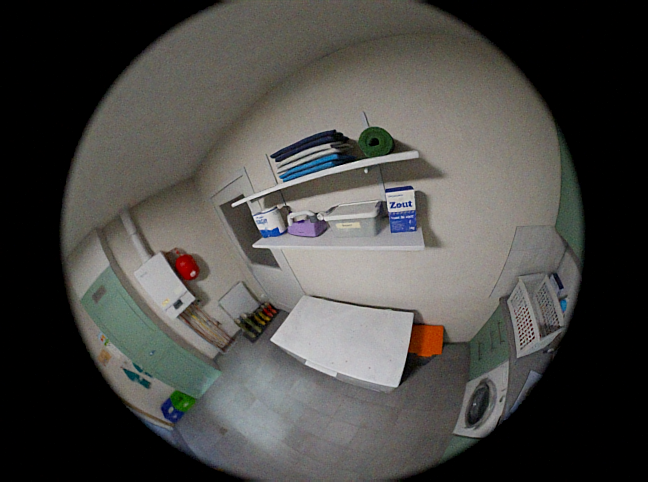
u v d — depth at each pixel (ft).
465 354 2.735
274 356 5.276
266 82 1.700
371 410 2.486
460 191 1.673
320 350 2.881
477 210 1.634
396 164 1.983
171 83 0.564
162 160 2.239
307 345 3.076
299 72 1.620
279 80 1.769
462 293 2.429
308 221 2.701
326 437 1.796
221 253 6.596
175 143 2.033
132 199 2.481
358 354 2.559
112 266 1.738
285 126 2.372
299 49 1.028
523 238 1.182
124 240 2.582
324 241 2.374
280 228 3.094
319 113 2.008
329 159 1.609
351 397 3.127
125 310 1.802
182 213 4.935
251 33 0.461
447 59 0.578
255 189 3.632
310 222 2.617
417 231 1.806
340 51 1.168
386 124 1.712
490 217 1.535
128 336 1.509
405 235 1.823
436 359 3.224
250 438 1.520
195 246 5.472
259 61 1.071
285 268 5.012
